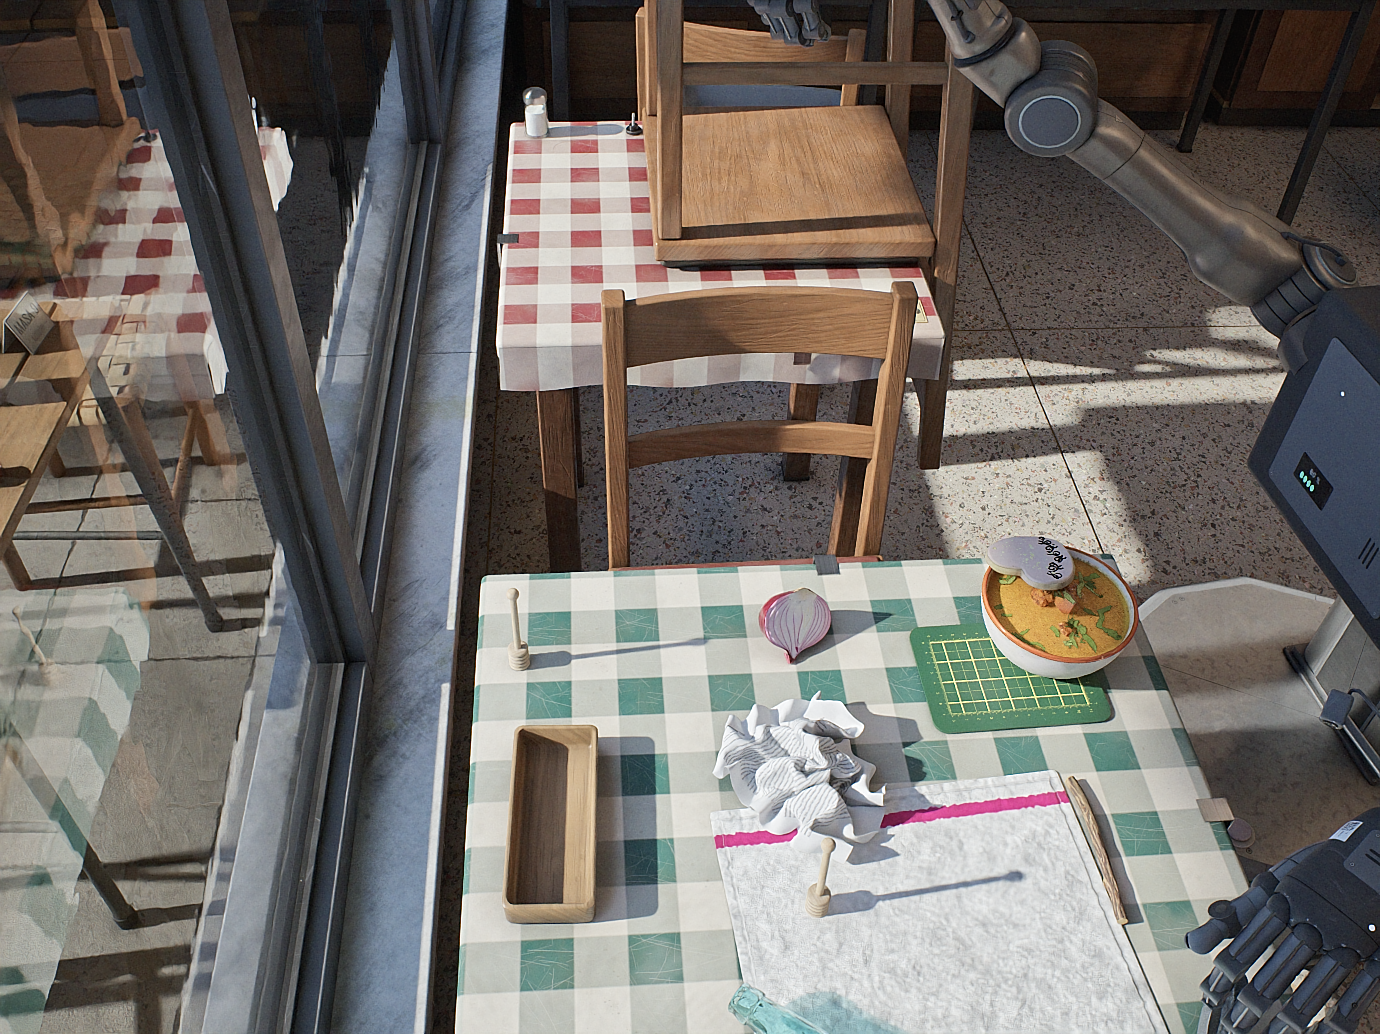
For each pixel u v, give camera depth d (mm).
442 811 1395
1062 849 1102
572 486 1857
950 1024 986
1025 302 2997
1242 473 2584
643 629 1272
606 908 1053
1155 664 1257
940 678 1233
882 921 1049
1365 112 3680
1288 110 3660
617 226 1807
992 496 2513
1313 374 1484
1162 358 2856
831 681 1232
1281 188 3431
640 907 1055
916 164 3454
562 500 1877
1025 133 1424
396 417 1789
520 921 1034
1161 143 3590
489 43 2781
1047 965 1024
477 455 2558
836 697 1218
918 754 1173
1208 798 1145
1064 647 1195
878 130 1933
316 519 1304
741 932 1038
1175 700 1840
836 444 1684
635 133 1997
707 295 1530
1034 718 1201
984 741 1185
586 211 1834
